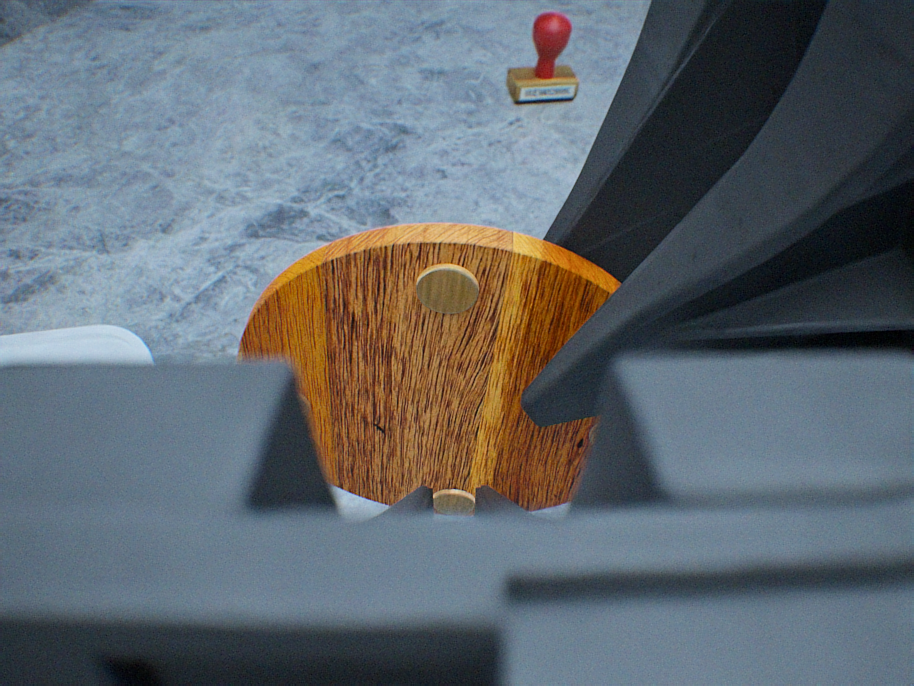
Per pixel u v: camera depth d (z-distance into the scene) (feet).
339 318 0.482
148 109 1.697
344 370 0.522
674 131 0.400
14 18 1.819
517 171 1.656
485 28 2.030
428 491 0.457
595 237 0.457
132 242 1.435
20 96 1.702
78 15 1.943
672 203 0.450
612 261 0.482
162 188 1.535
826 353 0.442
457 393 0.533
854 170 0.259
